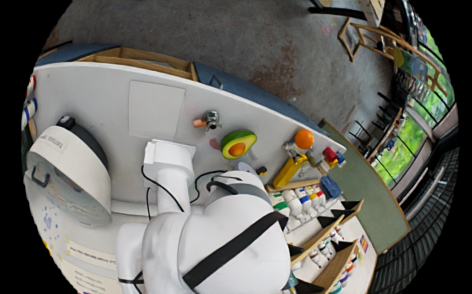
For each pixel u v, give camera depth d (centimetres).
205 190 55.7
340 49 121.1
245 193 12.1
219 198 12.0
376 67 164.5
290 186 80.1
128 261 10.2
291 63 121.9
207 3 62.8
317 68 134.6
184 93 27.2
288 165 60.5
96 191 16.3
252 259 6.0
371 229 100.4
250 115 37.8
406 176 262.2
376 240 85.6
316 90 158.4
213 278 5.1
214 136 38.3
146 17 52.6
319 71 138.4
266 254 6.3
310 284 36.1
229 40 90.8
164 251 6.0
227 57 100.8
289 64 122.2
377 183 114.2
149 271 5.0
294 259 40.9
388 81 223.1
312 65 129.9
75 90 12.7
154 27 61.7
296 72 131.2
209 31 80.6
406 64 47.6
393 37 41.5
